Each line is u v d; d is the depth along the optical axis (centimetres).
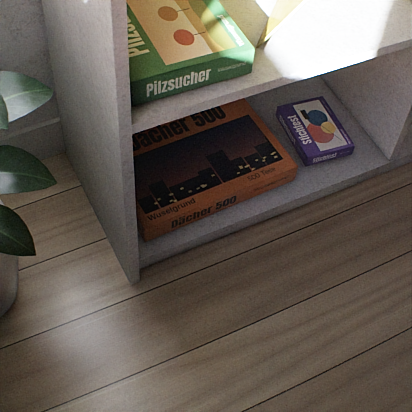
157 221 122.1
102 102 95.9
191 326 124.4
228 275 131.0
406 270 133.4
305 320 126.1
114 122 93.3
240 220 128.9
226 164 130.4
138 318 124.9
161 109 95.5
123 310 125.7
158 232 124.4
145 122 94.5
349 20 109.6
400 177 147.3
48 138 141.4
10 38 117.9
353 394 117.8
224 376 119.0
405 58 121.8
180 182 127.4
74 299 126.5
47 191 140.7
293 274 131.8
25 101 88.1
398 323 126.4
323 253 134.9
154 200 124.8
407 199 143.8
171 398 116.2
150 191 125.9
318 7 111.1
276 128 143.0
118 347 121.3
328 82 150.5
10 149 96.3
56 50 115.3
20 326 122.6
